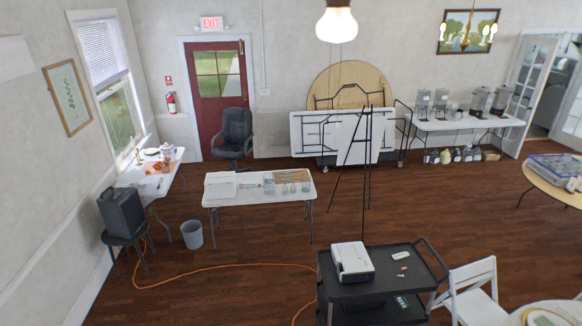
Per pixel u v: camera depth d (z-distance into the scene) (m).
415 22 4.924
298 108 5.339
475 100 5.298
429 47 5.139
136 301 3.006
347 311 2.309
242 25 4.635
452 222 4.021
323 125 4.700
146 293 3.087
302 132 5.142
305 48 4.902
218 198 3.242
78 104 2.980
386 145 5.371
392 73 5.269
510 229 3.891
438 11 4.889
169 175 3.691
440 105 5.663
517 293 3.051
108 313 2.893
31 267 2.259
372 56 5.092
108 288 3.144
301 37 4.818
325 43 4.904
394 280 2.157
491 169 5.249
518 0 4.961
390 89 5.277
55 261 2.534
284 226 3.978
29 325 2.221
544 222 4.006
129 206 2.998
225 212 4.250
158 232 3.895
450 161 5.517
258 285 3.162
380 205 4.364
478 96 5.241
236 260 3.467
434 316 2.838
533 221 4.026
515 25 5.144
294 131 5.151
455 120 5.206
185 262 3.447
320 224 4.008
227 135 5.009
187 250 3.612
